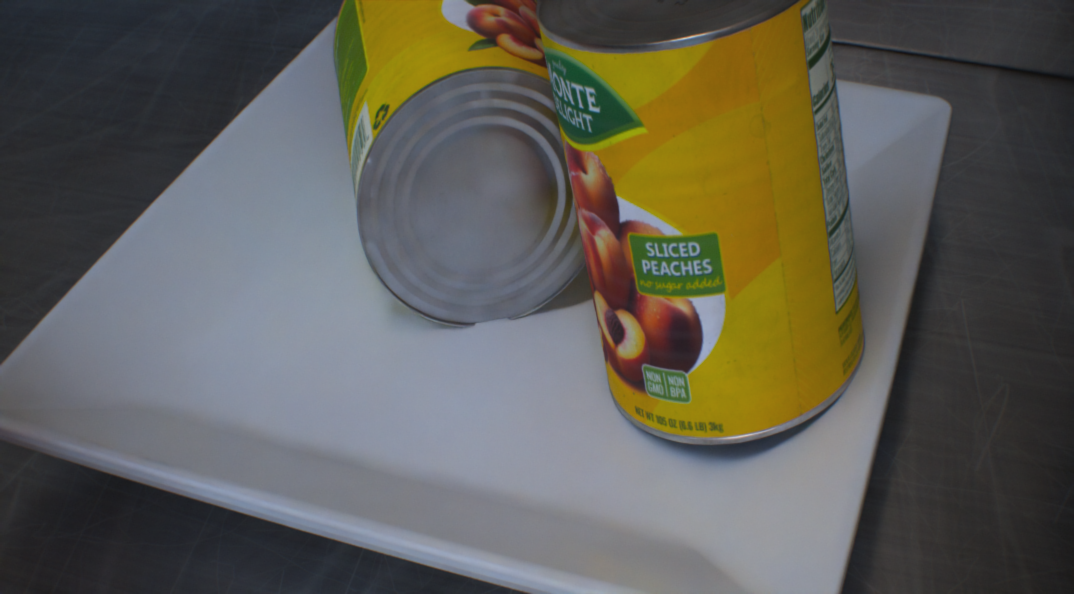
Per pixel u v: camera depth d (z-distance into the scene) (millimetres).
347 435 409
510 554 348
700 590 341
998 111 558
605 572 344
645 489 388
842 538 345
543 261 442
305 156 519
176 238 469
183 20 652
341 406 419
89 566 384
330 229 492
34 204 533
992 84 575
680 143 350
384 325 449
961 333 449
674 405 388
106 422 401
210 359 439
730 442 387
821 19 357
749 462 390
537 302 449
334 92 548
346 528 356
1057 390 425
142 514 400
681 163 352
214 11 657
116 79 609
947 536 381
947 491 394
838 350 388
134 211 525
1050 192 511
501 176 424
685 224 360
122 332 436
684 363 379
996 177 520
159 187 537
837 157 374
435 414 415
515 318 448
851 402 388
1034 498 390
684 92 343
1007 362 437
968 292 466
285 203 500
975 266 477
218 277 466
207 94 593
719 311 369
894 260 438
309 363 435
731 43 339
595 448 401
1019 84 575
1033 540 378
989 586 366
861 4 592
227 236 479
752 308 369
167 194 481
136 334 438
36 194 538
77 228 518
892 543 380
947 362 438
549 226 437
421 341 442
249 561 385
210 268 467
